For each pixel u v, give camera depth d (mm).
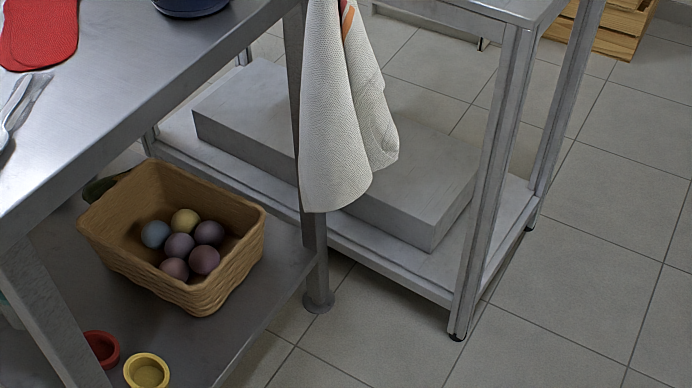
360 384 1448
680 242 1704
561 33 2275
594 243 1705
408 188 1501
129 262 1283
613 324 1542
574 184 1847
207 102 1717
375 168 789
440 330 1537
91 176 704
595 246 1698
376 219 1532
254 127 1648
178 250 1358
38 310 740
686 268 1648
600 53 2252
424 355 1494
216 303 1297
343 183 768
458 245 1516
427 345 1511
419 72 2202
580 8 1264
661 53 2257
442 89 2139
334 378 1459
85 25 835
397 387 1443
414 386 1444
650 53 2258
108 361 1212
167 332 1290
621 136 1978
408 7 1002
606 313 1563
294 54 1059
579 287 1614
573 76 1365
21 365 1246
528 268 1654
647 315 1558
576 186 1842
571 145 1954
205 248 1347
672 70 2192
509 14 908
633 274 1638
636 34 2140
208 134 1728
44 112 721
